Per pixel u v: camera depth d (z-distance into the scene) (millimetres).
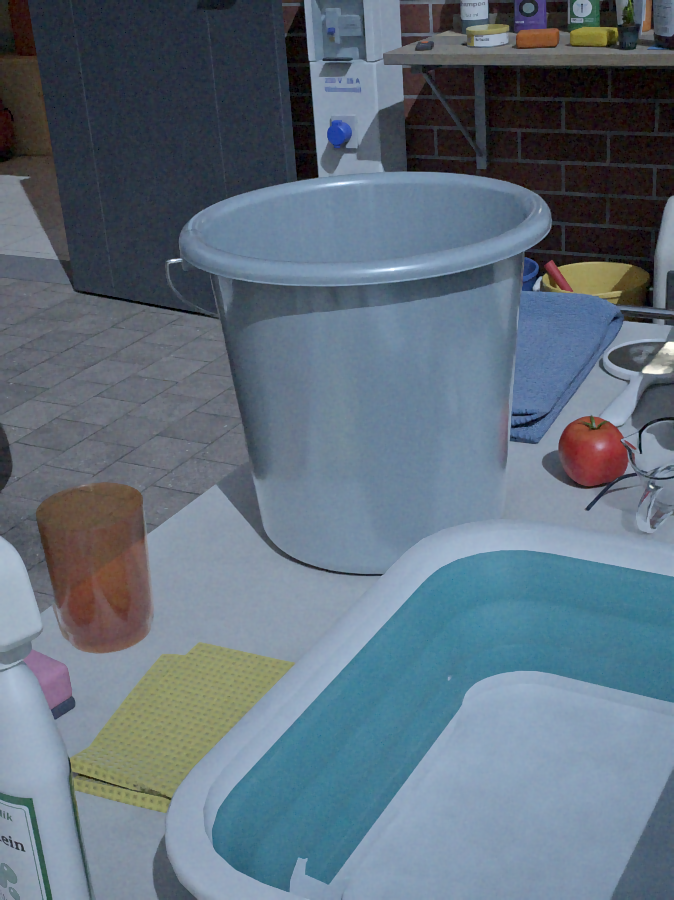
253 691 906
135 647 990
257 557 1103
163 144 4015
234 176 3889
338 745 733
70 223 4408
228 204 1100
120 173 4175
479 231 1118
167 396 3591
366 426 985
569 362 1408
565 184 3593
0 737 645
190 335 4040
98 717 912
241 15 3654
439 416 992
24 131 6754
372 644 778
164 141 4008
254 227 1124
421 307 944
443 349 967
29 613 617
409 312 944
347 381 968
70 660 980
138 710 894
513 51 3099
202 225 1048
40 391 3695
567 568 849
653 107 3398
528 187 3649
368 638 778
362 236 1168
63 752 660
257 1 3603
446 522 1041
